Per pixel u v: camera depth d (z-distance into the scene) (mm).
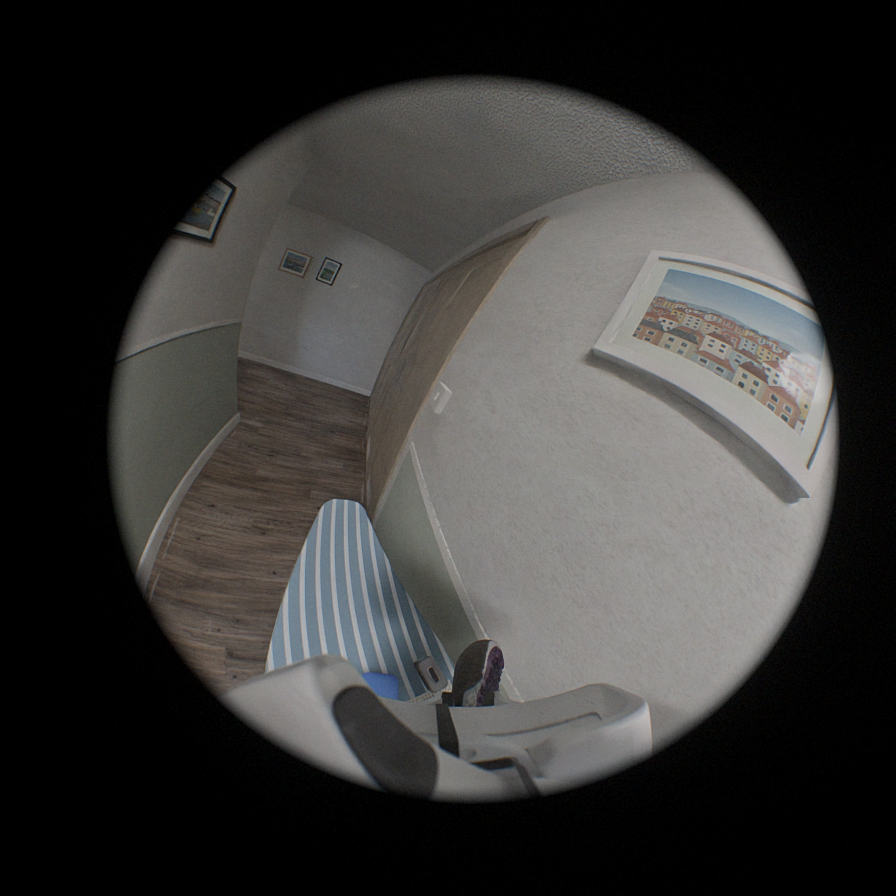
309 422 1535
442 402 566
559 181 264
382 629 231
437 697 60
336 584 256
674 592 93
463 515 396
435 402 583
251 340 1317
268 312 1273
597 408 229
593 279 249
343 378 2419
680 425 139
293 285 1271
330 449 1482
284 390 1579
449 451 497
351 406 2254
